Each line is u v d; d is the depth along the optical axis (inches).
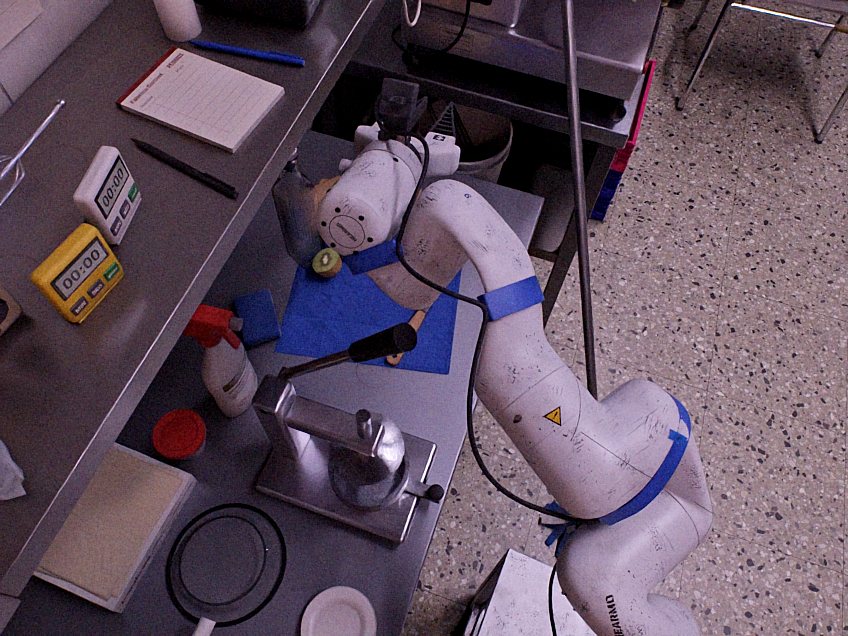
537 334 23.69
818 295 84.51
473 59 51.09
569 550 24.48
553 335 79.88
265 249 48.33
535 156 71.14
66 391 22.19
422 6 49.61
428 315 46.08
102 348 23.04
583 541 24.42
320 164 52.67
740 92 103.07
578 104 48.43
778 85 104.25
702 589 66.07
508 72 53.53
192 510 38.81
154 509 37.38
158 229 25.69
